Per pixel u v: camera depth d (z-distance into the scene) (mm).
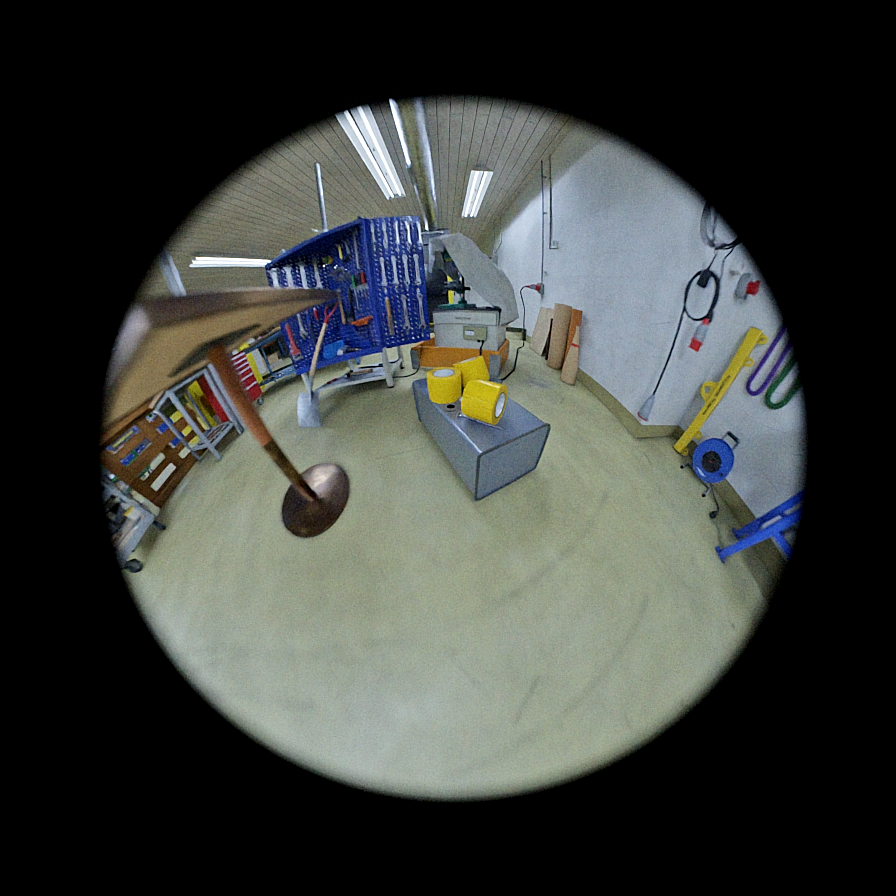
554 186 534
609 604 335
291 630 287
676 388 599
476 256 994
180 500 545
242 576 366
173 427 590
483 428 595
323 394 1526
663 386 608
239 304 112
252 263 1052
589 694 143
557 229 883
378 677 241
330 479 768
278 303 210
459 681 247
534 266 1599
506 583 467
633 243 370
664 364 552
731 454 326
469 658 301
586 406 1145
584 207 477
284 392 1854
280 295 196
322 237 543
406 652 313
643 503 568
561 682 198
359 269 817
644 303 532
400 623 382
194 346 111
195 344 109
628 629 248
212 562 347
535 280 1718
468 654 311
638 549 435
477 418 584
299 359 1128
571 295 1197
